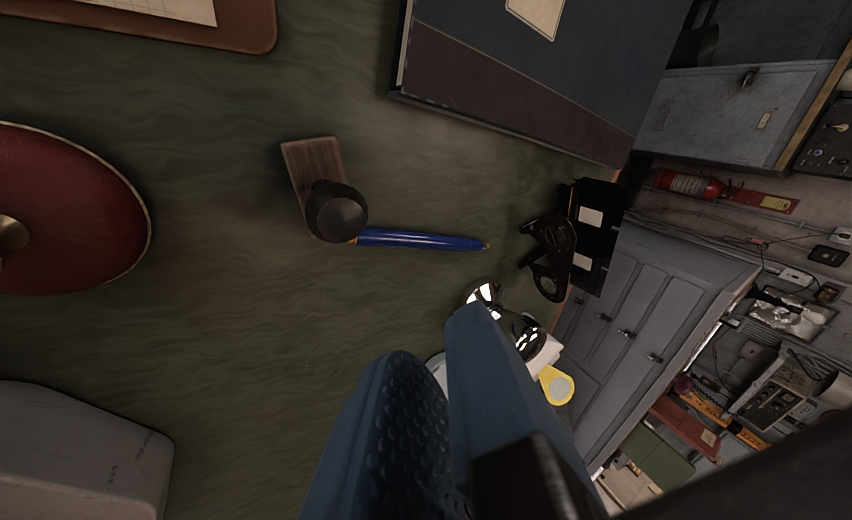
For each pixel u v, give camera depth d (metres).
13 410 0.110
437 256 0.232
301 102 0.134
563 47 0.176
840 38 1.136
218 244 0.143
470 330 0.057
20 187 0.081
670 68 1.545
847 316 1.230
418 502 0.051
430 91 0.144
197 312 0.152
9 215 0.081
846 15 1.112
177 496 0.201
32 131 0.086
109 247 0.102
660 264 1.158
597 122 0.230
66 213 0.090
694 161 1.542
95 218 0.095
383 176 0.175
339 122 0.148
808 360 1.354
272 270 0.165
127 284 0.128
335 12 0.124
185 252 0.136
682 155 1.440
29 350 0.117
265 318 0.176
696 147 1.381
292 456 0.252
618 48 0.203
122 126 0.104
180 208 0.127
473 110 0.163
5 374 0.116
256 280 0.162
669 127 1.477
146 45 0.098
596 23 0.181
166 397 0.163
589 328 1.478
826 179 1.255
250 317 0.170
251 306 0.167
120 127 0.104
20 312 0.110
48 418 0.120
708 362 1.749
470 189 0.218
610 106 0.230
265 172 0.140
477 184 0.220
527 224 0.271
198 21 0.099
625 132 0.260
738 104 1.219
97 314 0.126
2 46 0.080
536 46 0.165
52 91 0.090
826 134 1.093
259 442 0.222
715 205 1.657
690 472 1.155
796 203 1.350
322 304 0.194
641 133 1.606
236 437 0.206
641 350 1.246
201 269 0.143
